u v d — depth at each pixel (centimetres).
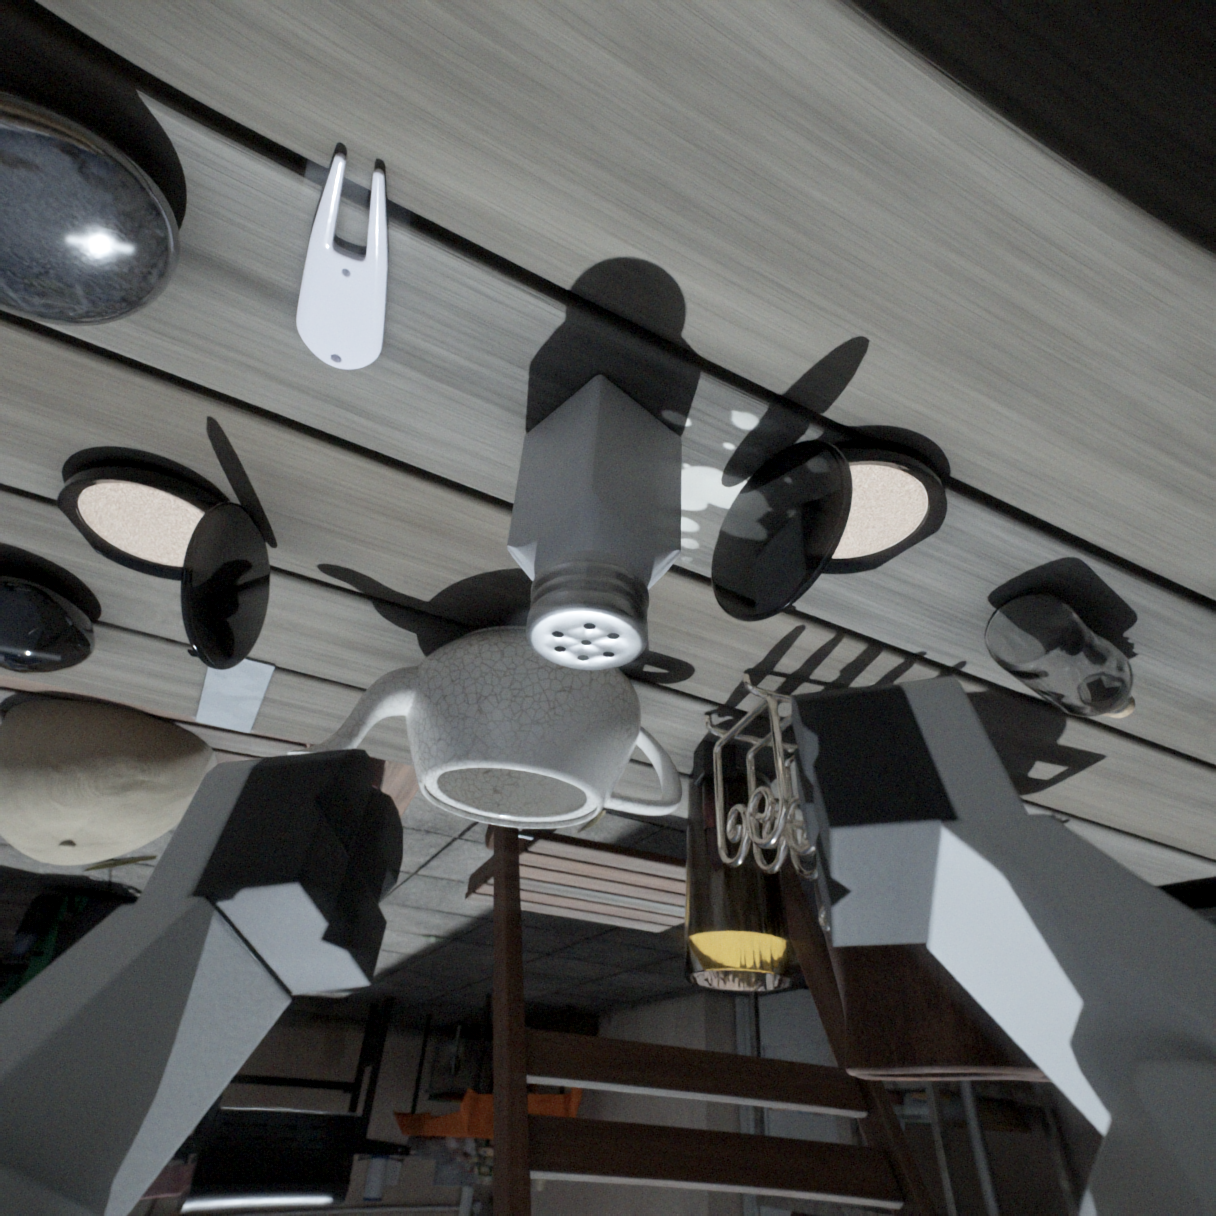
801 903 106.9
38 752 74.9
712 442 30.9
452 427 31.1
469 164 22.8
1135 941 5.2
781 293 25.5
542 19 19.9
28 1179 5.7
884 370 27.8
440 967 428.7
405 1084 625.7
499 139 22.2
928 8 24.8
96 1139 6.5
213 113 22.9
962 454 30.8
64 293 23.9
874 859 6.5
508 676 38.4
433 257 25.2
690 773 58.2
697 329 26.8
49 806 75.4
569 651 26.0
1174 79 37.5
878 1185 79.8
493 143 22.3
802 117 21.3
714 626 41.8
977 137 21.5
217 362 29.2
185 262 26.0
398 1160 494.1
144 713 79.3
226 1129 454.7
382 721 53.7
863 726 7.0
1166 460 30.6
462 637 41.3
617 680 40.9
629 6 19.6
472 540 36.9
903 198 22.9
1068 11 34.2
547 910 126.7
